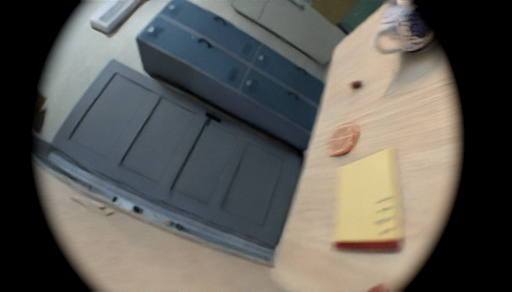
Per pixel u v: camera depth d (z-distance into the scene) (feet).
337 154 1.254
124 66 5.064
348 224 0.916
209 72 4.735
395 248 0.650
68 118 4.253
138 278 0.838
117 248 1.048
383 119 1.042
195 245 1.965
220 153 5.478
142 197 4.603
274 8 6.621
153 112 5.105
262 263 2.262
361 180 0.974
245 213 5.303
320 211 1.178
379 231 0.750
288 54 7.884
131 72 5.097
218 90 5.137
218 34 5.097
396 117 0.960
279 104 5.239
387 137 0.964
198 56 4.734
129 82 5.059
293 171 6.123
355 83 1.363
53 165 8.455
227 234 5.058
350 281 0.766
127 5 5.587
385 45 1.287
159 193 4.636
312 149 1.604
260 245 5.315
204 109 5.589
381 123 1.044
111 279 0.708
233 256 2.164
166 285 0.899
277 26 7.262
